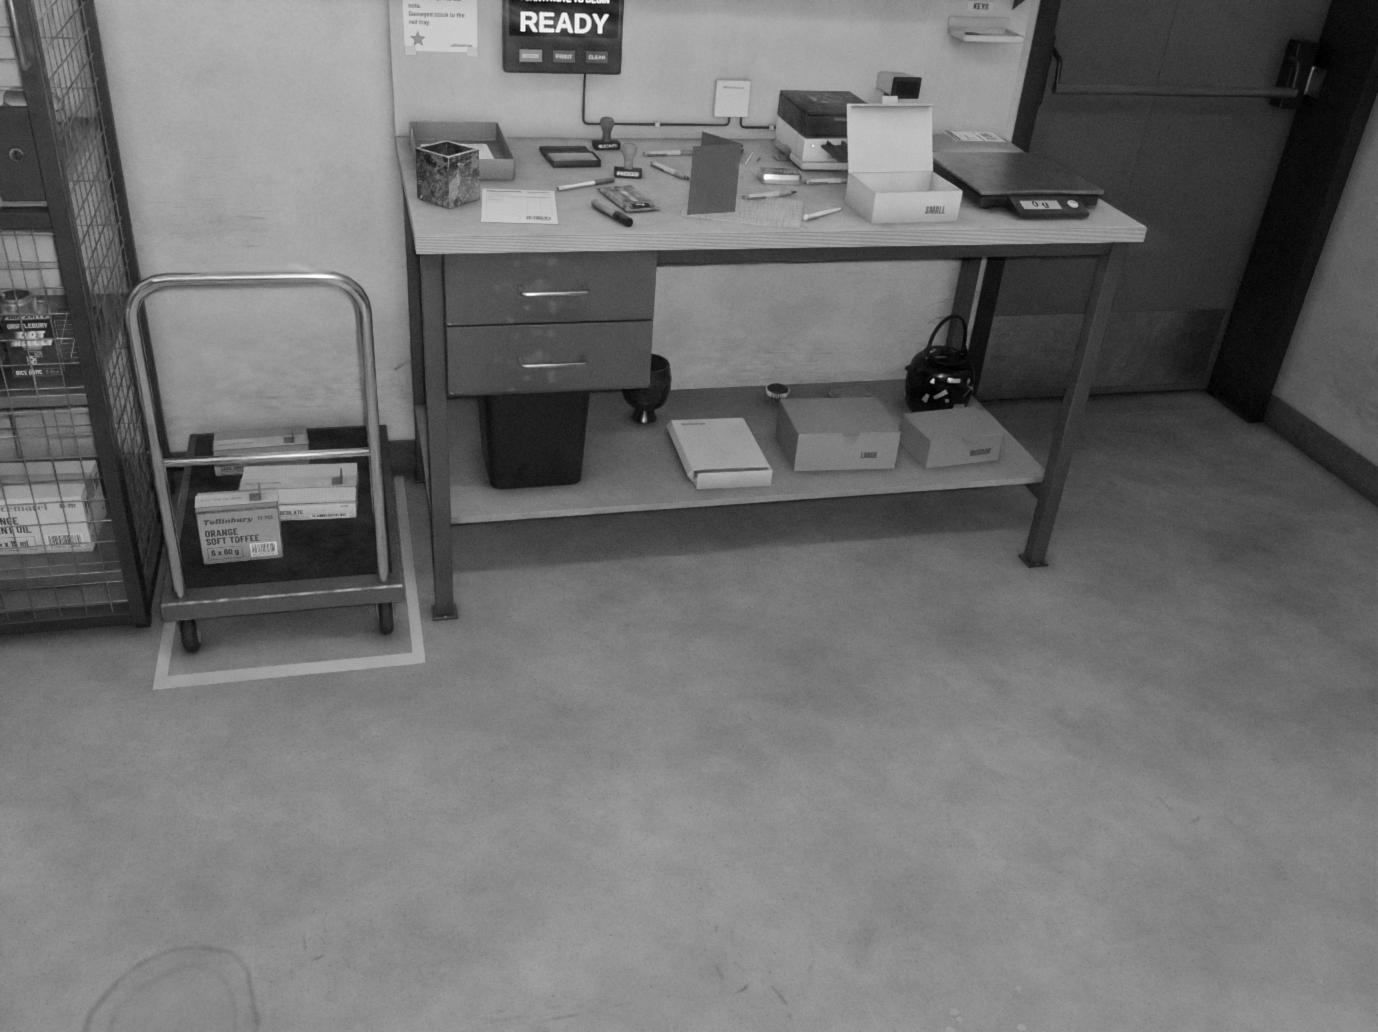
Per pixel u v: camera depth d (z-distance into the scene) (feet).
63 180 7.113
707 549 10.221
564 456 9.300
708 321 10.892
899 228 8.340
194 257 9.508
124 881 6.889
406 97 9.213
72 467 8.960
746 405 10.869
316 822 7.363
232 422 10.284
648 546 10.194
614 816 7.581
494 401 8.888
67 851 7.040
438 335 7.991
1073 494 11.476
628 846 7.382
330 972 6.483
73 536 8.788
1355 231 11.752
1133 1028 6.551
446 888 7.012
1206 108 11.842
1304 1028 6.630
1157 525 11.101
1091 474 11.839
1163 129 11.845
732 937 6.866
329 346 10.149
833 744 8.288
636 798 7.726
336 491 9.220
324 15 8.851
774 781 7.945
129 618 8.640
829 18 9.689
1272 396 12.943
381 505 8.220
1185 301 12.976
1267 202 12.558
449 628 9.060
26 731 7.836
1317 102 11.821
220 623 8.914
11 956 6.424
